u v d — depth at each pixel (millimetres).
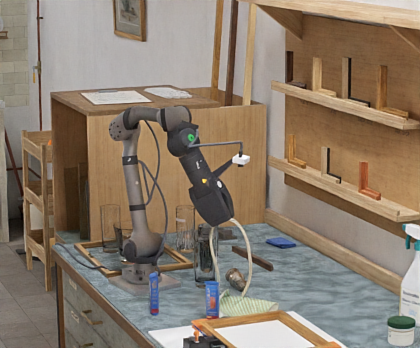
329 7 3234
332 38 3610
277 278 3489
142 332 3029
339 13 3179
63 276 3783
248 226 4087
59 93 4255
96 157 3888
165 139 3970
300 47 3820
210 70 4606
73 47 6428
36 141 6365
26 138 6284
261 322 3086
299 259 3685
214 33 4421
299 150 3895
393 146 3328
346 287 3398
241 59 4317
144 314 3169
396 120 3163
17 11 7363
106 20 5821
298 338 2964
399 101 3275
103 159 3899
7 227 7032
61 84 6729
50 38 6884
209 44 4592
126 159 3369
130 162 3368
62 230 4407
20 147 7560
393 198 3353
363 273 3501
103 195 3925
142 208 3382
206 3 4584
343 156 3614
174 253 3695
